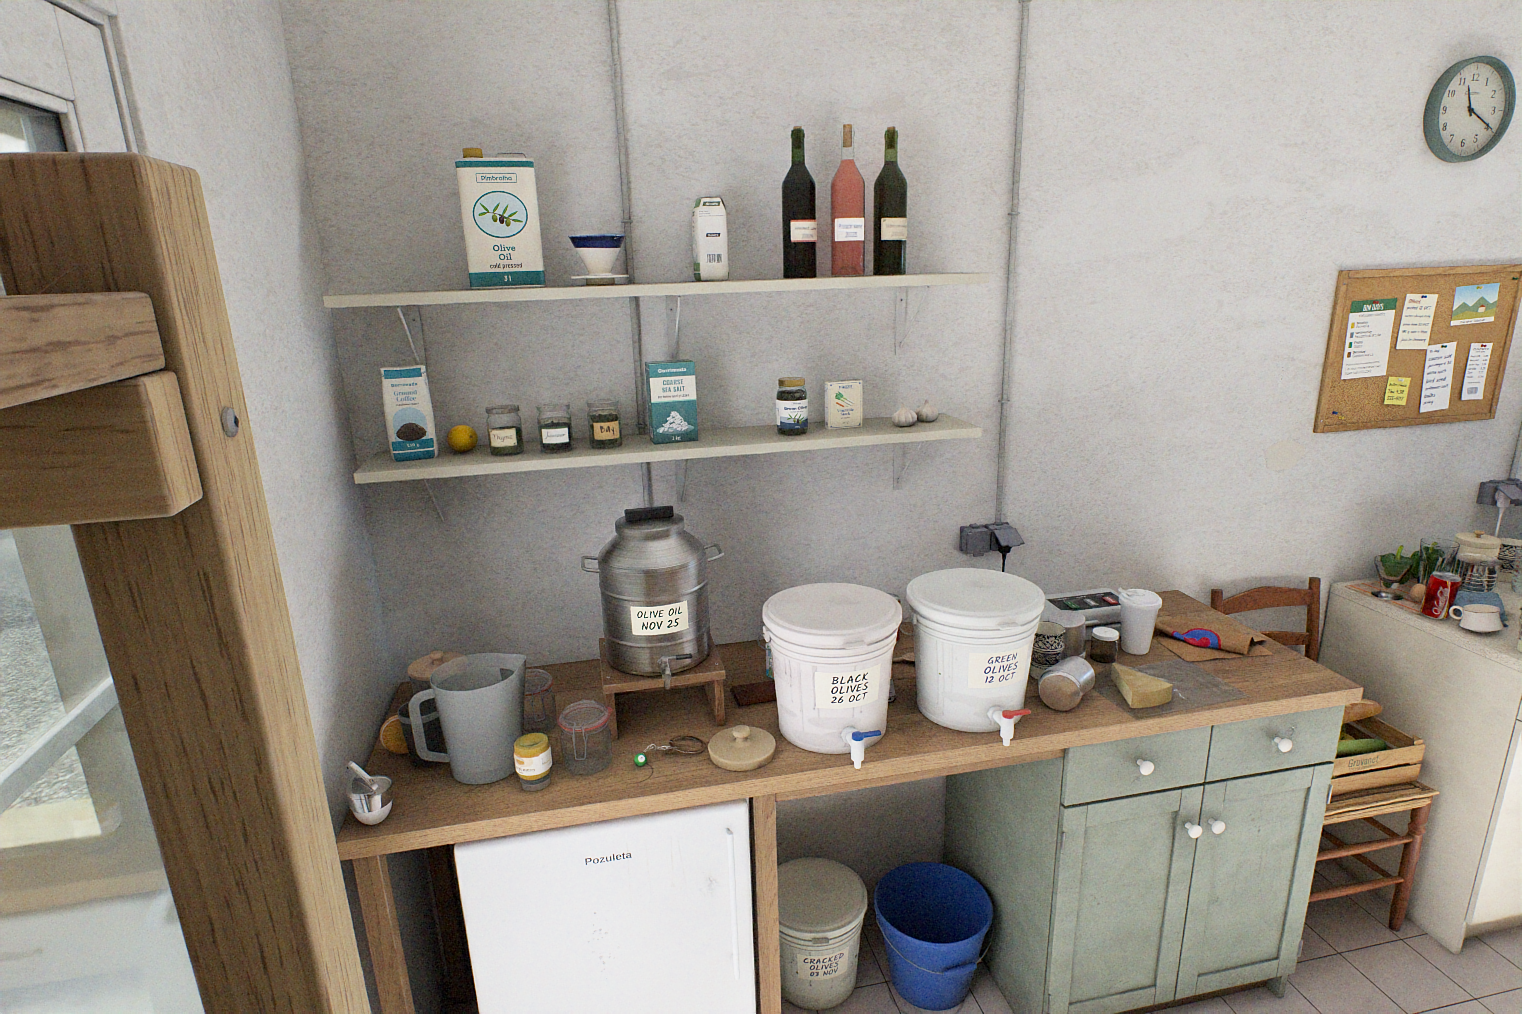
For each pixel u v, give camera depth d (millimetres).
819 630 1587
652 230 1874
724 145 1857
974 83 1933
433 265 1800
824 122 1887
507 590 2029
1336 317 2288
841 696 1627
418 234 1778
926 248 2015
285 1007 255
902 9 1857
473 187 1630
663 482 2037
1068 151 2023
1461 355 2418
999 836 2128
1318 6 2055
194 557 214
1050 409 2201
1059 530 2307
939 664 1718
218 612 219
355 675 1719
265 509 243
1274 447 2380
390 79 1691
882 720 1710
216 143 1261
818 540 2164
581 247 1707
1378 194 2230
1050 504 2279
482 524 1973
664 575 1662
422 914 2101
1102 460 2276
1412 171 2233
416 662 1819
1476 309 2383
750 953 1727
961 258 2040
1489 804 2149
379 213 1752
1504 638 2163
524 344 1883
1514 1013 2097
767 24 1808
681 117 1823
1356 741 2295
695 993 1724
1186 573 2437
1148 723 1766
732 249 1921
